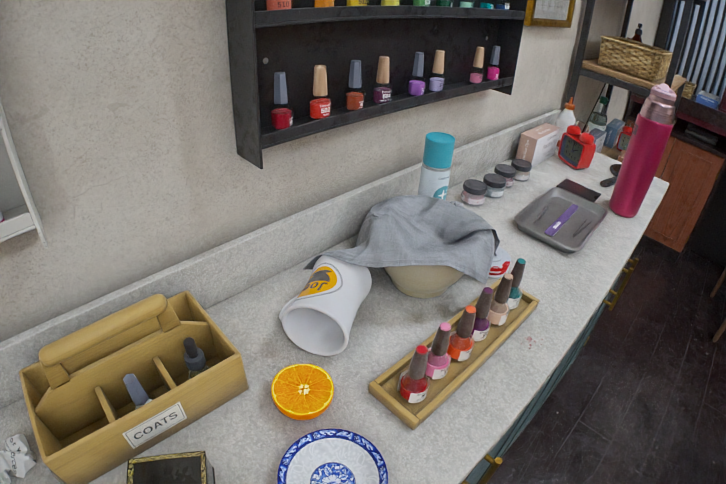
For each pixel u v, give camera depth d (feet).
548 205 2.828
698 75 6.451
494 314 1.823
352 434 1.346
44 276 1.379
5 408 1.332
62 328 1.422
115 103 1.317
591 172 3.437
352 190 2.342
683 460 3.757
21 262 1.291
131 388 1.249
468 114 2.942
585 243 2.378
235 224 1.950
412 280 1.883
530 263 2.303
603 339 5.523
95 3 1.110
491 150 3.243
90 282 1.535
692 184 6.252
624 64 3.630
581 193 3.040
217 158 1.722
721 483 3.386
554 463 3.975
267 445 1.369
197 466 1.146
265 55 1.627
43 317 1.434
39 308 1.408
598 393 4.733
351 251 1.886
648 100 2.378
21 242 1.265
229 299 1.994
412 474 1.292
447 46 2.399
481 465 2.430
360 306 1.992
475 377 1.645
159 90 1.411
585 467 3.891
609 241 2.516
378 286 2.116
